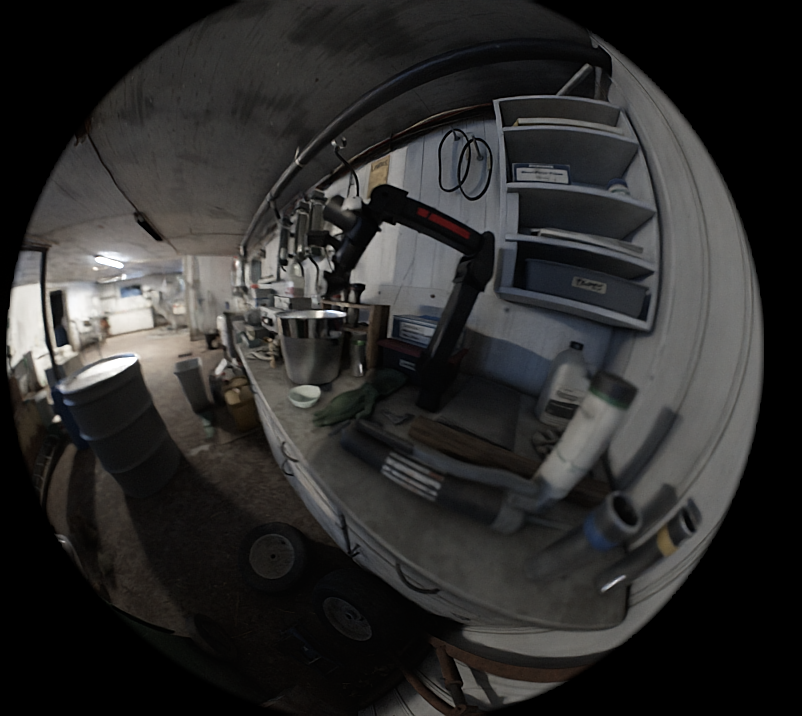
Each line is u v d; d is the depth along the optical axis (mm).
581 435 113
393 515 182
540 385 498
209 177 660
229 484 756
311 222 1058
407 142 570
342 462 262
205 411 1260
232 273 2936
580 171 203
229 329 1531
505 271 353
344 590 277
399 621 193
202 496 591
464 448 272
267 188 1063
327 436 315
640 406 148
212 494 638
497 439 299
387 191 261
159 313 4020
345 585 299
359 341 540
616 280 178
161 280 3769
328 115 445
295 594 313
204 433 1055
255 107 275
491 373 617
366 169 779
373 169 745
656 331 129
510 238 317
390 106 405
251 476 876
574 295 252
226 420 1284
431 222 294
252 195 1115
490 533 145
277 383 471
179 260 2717
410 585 144
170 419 1008
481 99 272
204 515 493
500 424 348
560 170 184
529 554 101
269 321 1097
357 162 771
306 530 653
